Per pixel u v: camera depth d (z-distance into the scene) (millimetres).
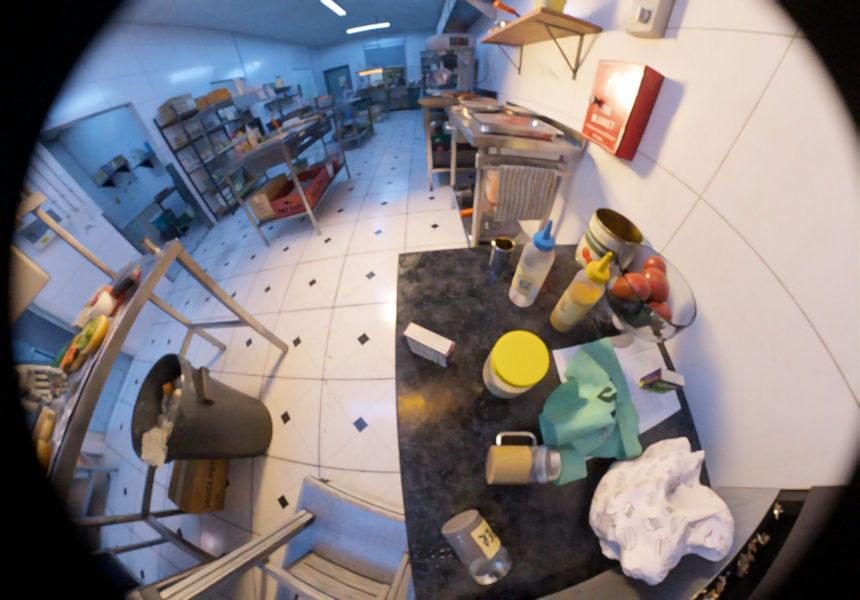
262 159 1039
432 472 298
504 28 479
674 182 318
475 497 270
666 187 347
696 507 96
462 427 345
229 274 1441
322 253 1519
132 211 1519
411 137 3335
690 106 198
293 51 2692
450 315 478
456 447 324
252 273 1431
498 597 149
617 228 524
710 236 258
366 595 273
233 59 1372
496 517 246
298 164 1825
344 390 954
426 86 2344
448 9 1132
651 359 391
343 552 405
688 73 161
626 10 183
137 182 1260
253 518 486
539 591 148
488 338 446
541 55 619
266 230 1796
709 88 139
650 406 327
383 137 3484
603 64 312
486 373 356
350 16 2150
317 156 3178
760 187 126
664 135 296
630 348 414
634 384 363
